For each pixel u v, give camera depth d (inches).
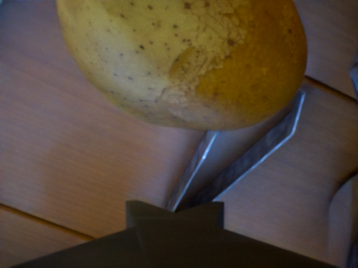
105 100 14.37
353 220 14.52
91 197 16.58
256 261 2.66
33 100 14.55
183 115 10.75
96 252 2.82
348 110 13.98
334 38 12.80
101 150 15.42
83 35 10.39
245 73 10.27
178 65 10.23
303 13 12.48
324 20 12.55
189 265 2.62
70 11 10.42
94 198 16.59
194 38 10.02
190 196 16.24
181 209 16.53
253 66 10.26
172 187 16.07
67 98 14.43
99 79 10.84
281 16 10.42
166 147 15.18
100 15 9.98
